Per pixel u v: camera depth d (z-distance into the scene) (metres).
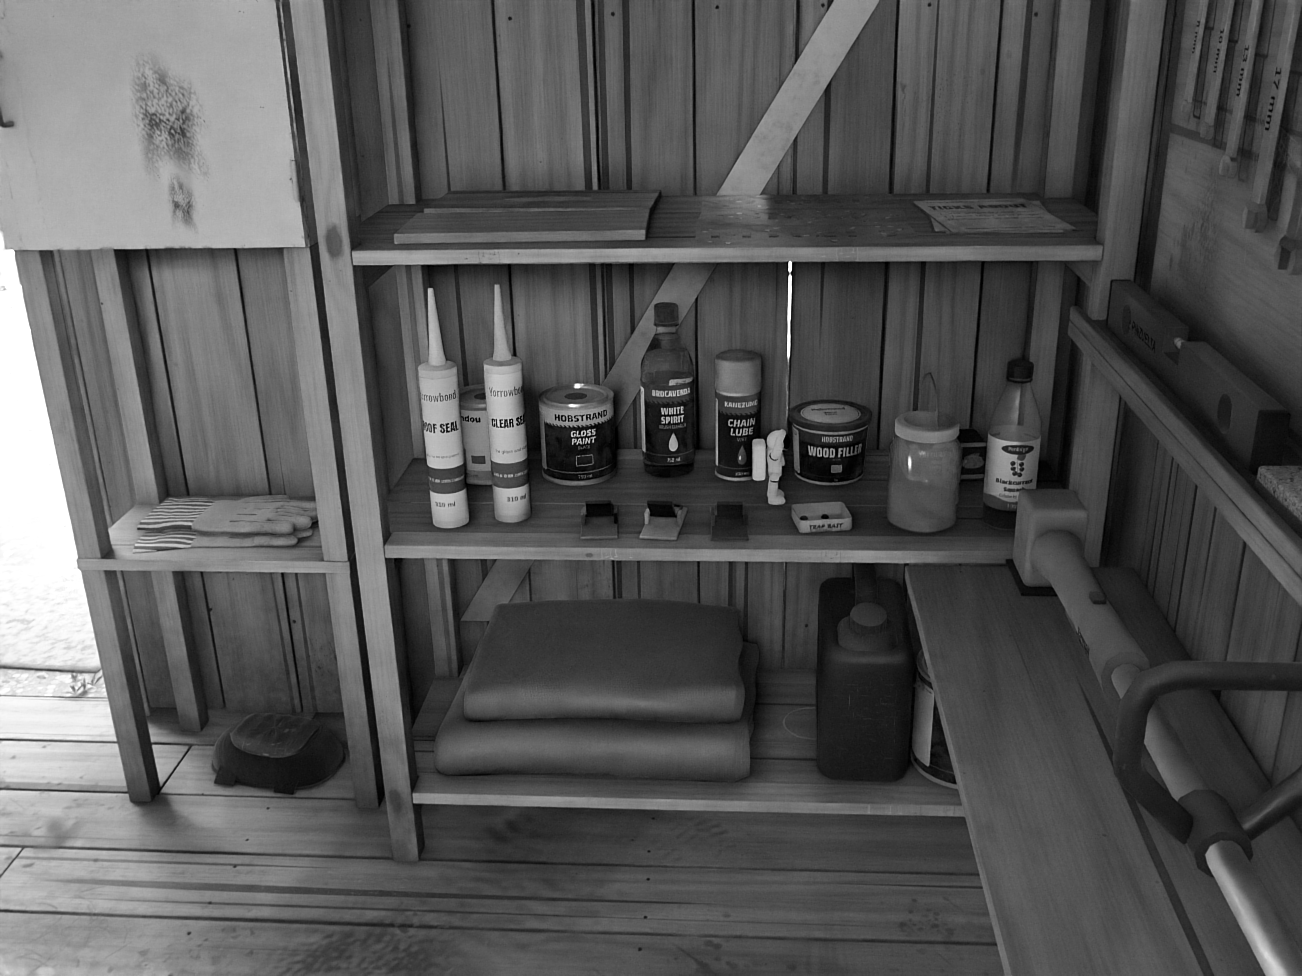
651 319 1.861
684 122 1.757
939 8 1.678
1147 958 0.930
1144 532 1.499
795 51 1.716
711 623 1.912
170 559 1.800
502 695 1.742
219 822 1.917
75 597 2.612
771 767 1.813
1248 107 1.140
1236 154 1.139
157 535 1.859
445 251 1.481
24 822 1.925
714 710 1.742
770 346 1.868
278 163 1.562
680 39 1.716
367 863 1.822
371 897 1.755
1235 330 1.171
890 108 1.731
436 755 1.779
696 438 1.933
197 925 1.710
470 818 1.914
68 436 1.739
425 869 1.808
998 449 1.596
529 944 1.665
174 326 1.922
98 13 1.508
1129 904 0.984
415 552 1.632
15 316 4.839
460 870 1.804
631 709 1.744
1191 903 0.983
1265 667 0.835
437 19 1.728
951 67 1.705
